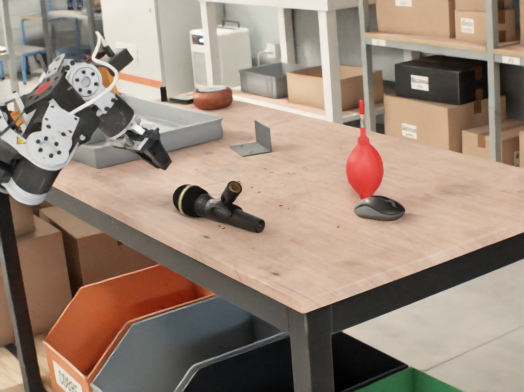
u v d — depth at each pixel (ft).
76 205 6.032
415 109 14.310
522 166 12.868
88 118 4.421
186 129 6.614
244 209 5.261
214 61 17.898
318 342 4.180
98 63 4.723
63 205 6.230
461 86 13.747
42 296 9.428
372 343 9.825
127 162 6.403
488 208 4.954
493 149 12.846
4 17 16.079
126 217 5.338
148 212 5.344
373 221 4.910
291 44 18.773
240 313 7.758
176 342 7.466
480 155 13.544
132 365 7.281
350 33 17.392
